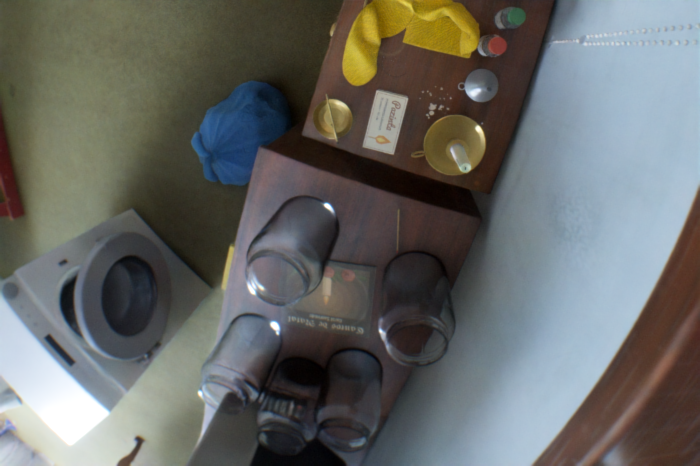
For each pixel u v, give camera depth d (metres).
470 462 0.278
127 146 1.365
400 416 0.555
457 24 0.604
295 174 0.607
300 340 0.594
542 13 0.635
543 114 0.556
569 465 0.055
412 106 0.631
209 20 1.382
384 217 0.604
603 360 0.214
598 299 0.262
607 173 0.335
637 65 0.348
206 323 1.331
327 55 0.635
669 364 0.052
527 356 0.313
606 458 0.050
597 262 0.289
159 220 1.352
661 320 0.060
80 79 1.377
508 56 0.633
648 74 0.324
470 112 0.630
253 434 0.485
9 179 1.315
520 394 0.284
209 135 1.031
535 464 0.065
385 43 0.635
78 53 1.382
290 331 0.595
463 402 0.377
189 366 1.319
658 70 0.309
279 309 0.597
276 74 1.373
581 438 0.058
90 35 1.384
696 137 0.233
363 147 0.628
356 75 0.629
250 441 0.465
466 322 0.506
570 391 0.225
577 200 0.370
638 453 0.050
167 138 1.366
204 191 1.357
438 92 0.631
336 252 0.602
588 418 0.061
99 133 1.367
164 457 1.280
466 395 0.381
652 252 0.229
